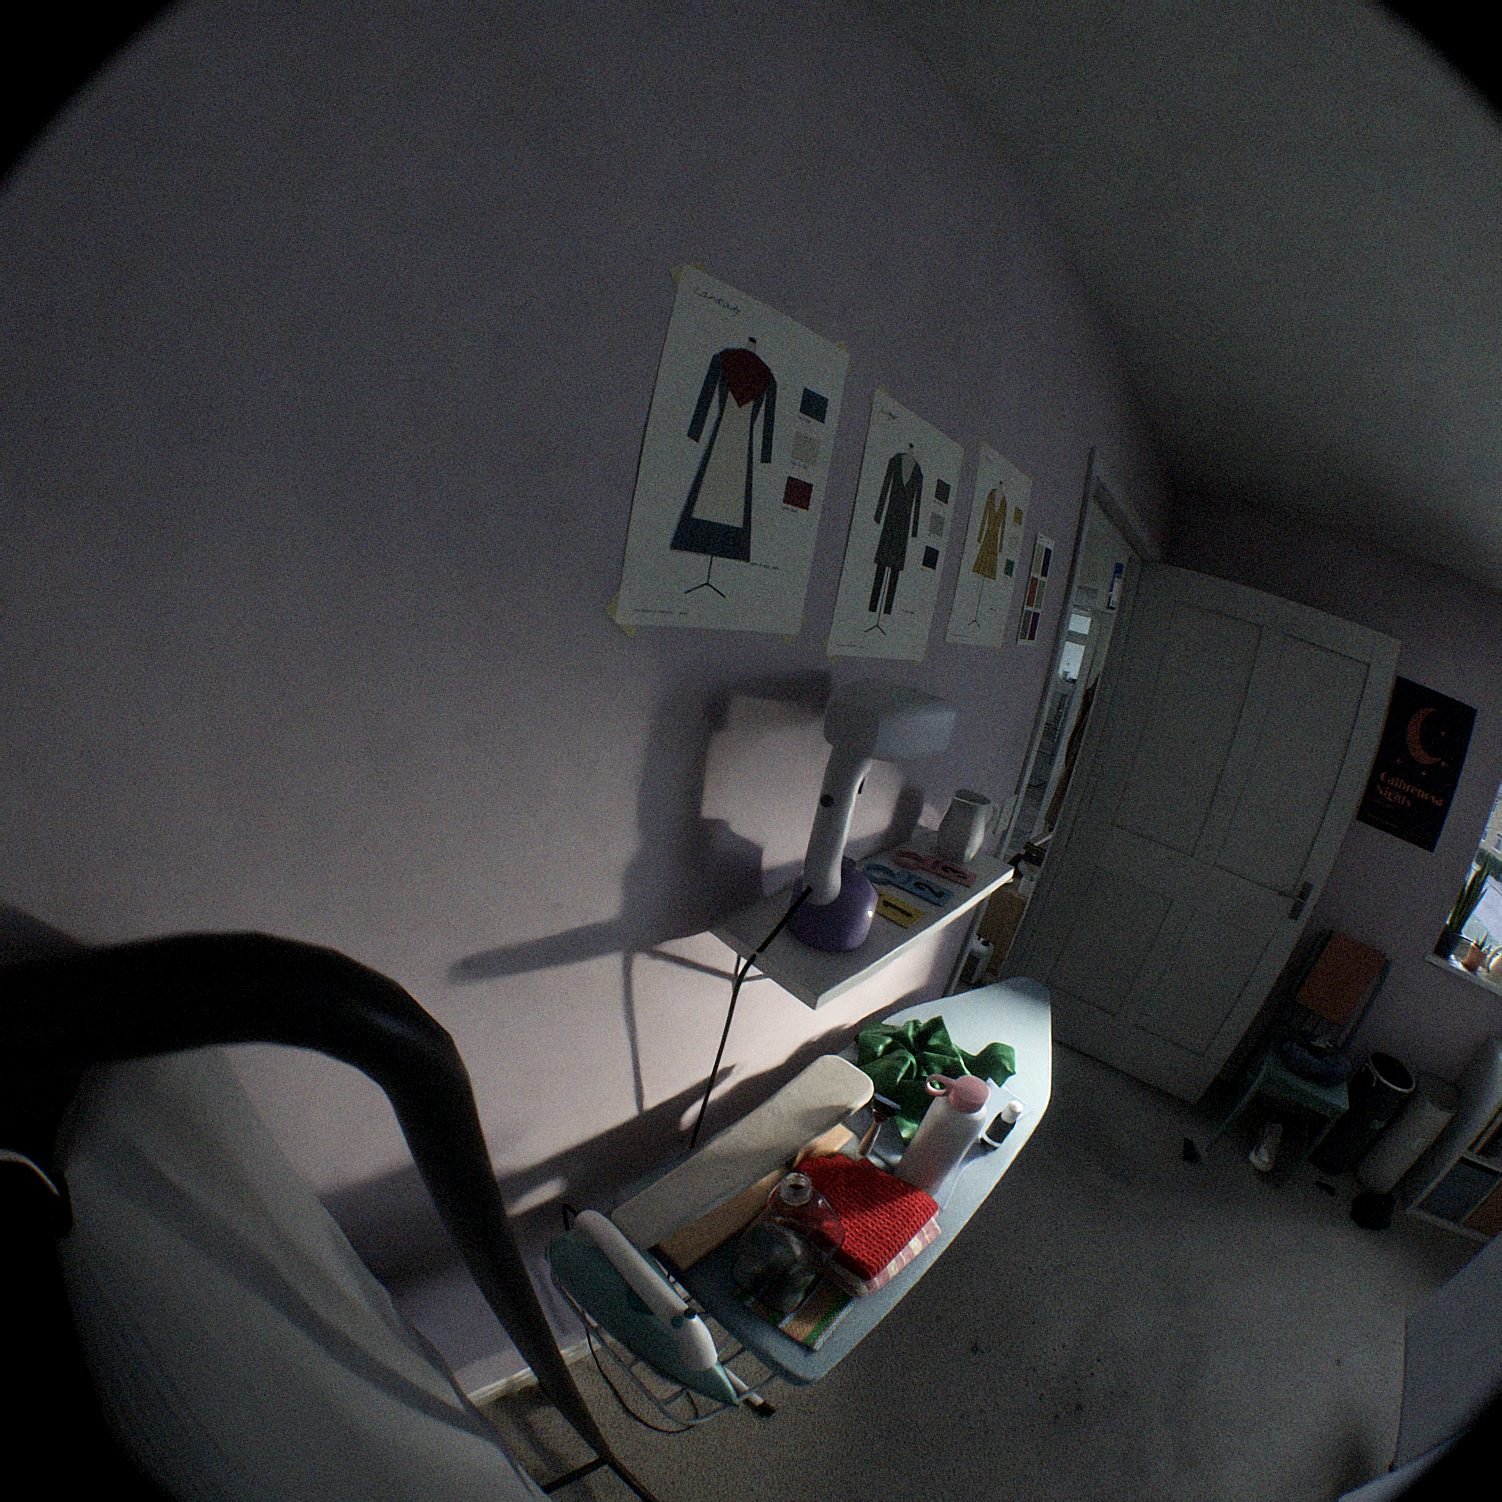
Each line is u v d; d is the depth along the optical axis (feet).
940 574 2.424
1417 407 1.873
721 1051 2.078
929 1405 2.509
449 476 0.996
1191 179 1.368
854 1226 1.843
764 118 1.034
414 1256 1.447
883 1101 2.266
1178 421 4.326
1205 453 4.784
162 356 0.461
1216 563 6.154
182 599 0.672
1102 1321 3.087
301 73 0.294
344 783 1.035
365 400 0.805
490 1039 1.510
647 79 0.781
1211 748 5.712
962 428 2.212
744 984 2.360
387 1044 0.335
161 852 0.734
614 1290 1.412
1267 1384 1.758
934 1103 2.113
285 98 0.315
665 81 0.810
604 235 0.970
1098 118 1.250
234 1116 0.578
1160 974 6.229
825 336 1.537
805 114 1.098
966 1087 2.054
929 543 2.286
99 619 0.543
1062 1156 5.204
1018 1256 3.956
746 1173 1.880
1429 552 3.706
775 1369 1.318
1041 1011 3.626
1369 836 4.919
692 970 2.099
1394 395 1.957
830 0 0.856
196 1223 0.287
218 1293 0.235
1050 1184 4.821
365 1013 0.324
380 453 0.873
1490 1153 2.163
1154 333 3.002
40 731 0.476
